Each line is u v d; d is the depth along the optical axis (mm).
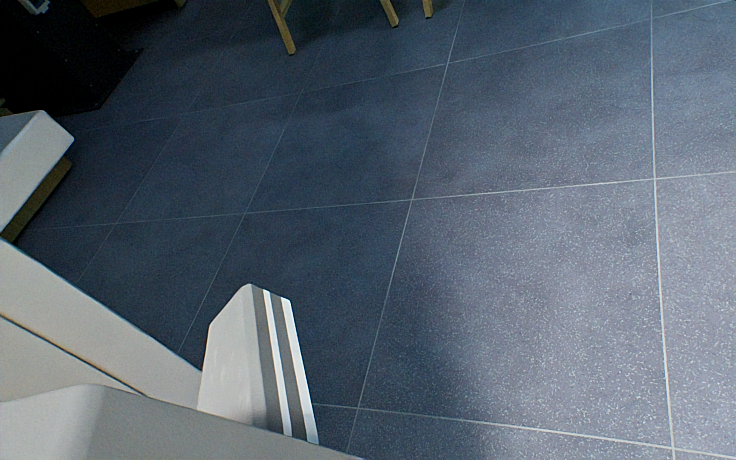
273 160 1983
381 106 1924
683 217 1229
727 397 996
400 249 1488
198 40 2899
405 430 1176
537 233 1347
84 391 85
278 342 144
